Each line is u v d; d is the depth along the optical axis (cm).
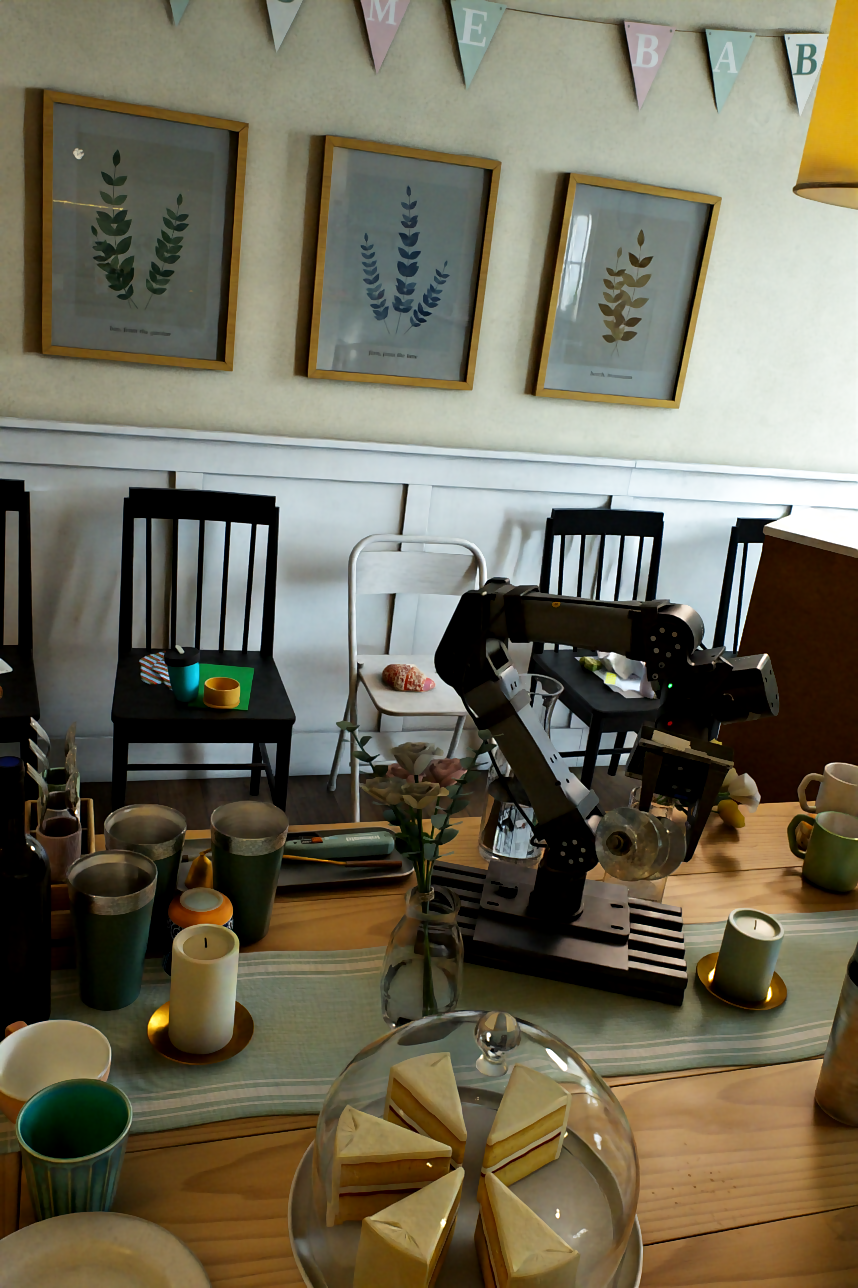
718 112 297.8
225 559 291.9
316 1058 117.4
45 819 130.9
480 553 311.3
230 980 113.8
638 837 105.6
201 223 269.3
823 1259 101.5
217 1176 101.7
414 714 277.5
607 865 108.7
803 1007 136.0
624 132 292.4
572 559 335.6
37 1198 92.4
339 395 296.2
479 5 269.0
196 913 124.3
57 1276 87.3
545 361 307.1
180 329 277.0
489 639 133.8
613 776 360.5
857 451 352.0
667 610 122.0
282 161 270.5
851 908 159.1
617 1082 119.8
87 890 120.6
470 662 130.8
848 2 98.7
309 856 151.7
